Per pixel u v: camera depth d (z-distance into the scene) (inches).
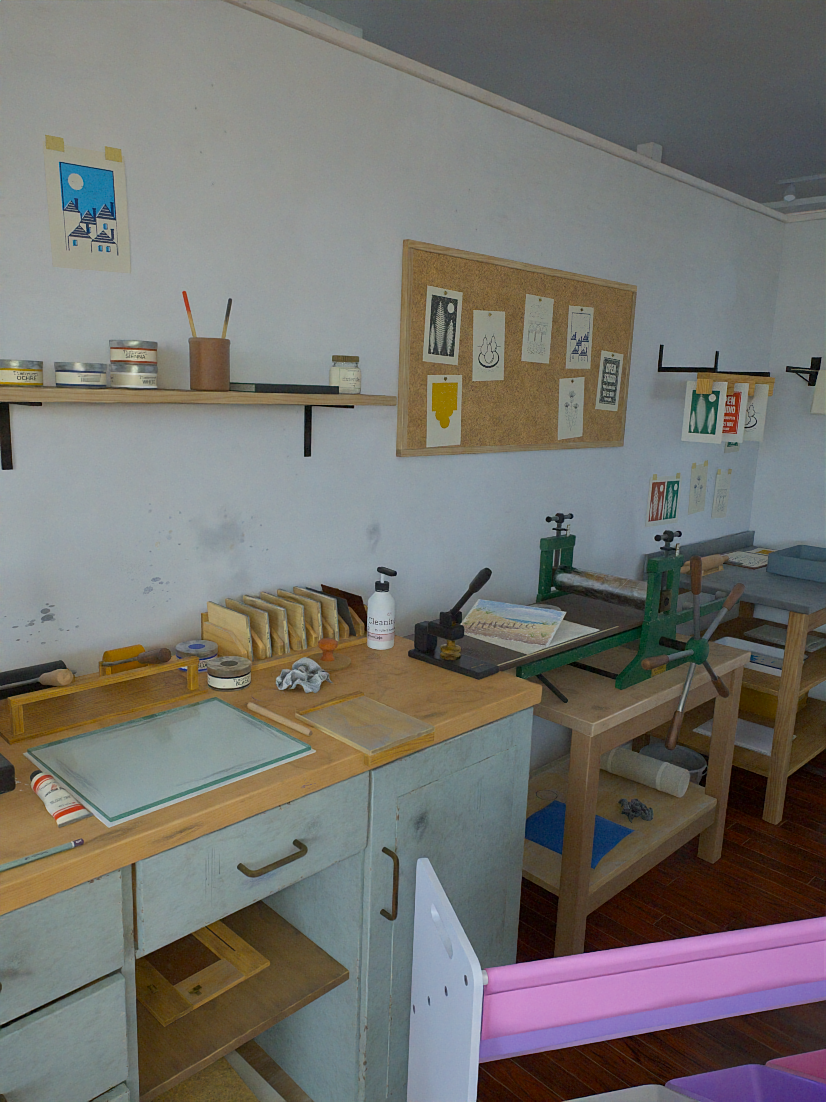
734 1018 78.50
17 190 56.65
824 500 140.29
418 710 60.02
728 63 118.08
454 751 59.86
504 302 92.35
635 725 84.57
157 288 64.76
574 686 86.23
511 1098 68.77
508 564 101.95
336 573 82.60
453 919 42.81
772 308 141.63
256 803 47.53
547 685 78.80
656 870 102.37
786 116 139.46
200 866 45.75
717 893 98.08
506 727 63.89
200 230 66.46
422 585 91.71
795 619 109.12
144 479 66.64
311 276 74.64
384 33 112.15
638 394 116.32
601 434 110.23
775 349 143.24
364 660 70.38
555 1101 68.64
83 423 62.46
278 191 70.83
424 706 60.80
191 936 61.08
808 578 122.23
